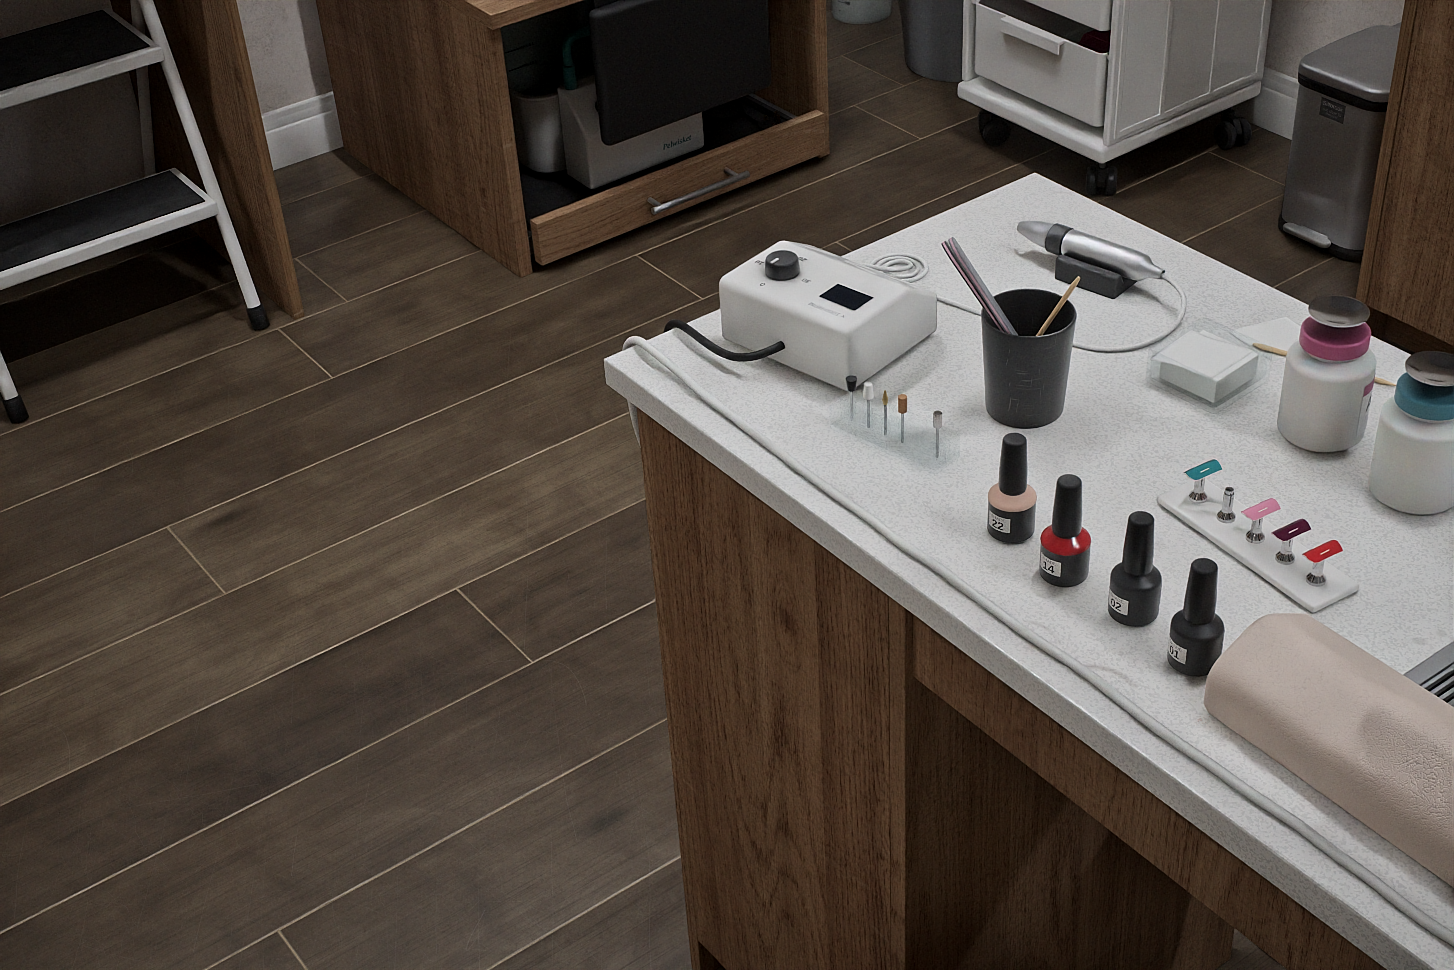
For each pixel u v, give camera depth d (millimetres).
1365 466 1394
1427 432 1305
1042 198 1744
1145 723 1189
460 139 3178
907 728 1446
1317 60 3010
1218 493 1366
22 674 2461
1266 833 1117
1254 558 1305
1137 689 1219
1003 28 3275
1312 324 1383
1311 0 3306
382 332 3087
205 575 2604
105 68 2891
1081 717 1211
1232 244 3159
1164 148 3444
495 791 2245
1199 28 3206
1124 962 1848
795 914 1745
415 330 3086
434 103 3206
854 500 1395
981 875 1611
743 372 1540
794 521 1415
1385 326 2898
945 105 3634
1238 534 1327
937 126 3566
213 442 2861
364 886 2138
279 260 3076
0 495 2781
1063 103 3250
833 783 1578
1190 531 1345
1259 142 3441
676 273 3186
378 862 2166
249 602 2552
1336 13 3275
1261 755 1167
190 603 2557
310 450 2830
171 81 2973
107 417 2931
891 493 1400
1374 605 1272
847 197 3365
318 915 2109
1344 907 1074
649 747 2289
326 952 2066
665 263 3215
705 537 1592
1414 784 1085
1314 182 3082
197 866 2177
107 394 2985
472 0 2963
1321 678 1144
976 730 1505
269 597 2558
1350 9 3248
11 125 3257
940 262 1662
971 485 1402
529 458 2782
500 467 2768
